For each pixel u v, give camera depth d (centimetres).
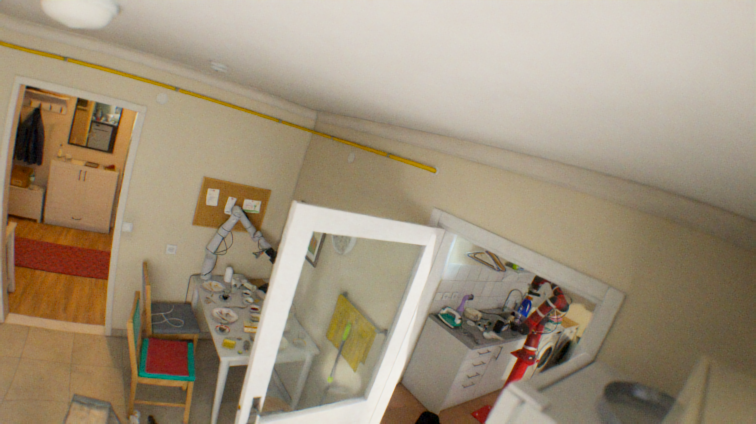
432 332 350.3
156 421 208.4
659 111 48.1
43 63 184.7
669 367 98.0
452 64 66.8
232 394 269.3
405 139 225.1
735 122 36.8
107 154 445.9
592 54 40.8
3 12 145.8
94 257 376.9
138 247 268.7
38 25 168.6
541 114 79.2
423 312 206.8
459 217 183.0
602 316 120.1
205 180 286.5
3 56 163.8
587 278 127.4
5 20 157.1
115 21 118.0
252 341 237.4
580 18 33.9
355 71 102.1
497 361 362.6
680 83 36.4
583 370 100.3
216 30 97.8
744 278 84.3
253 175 311.3
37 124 358.4
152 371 200.1
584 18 33.5
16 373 171.1
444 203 192.6
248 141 299.5
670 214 107.8
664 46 30.9
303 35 78.9
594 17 32.4
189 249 295.8
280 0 58.9
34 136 362.2
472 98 88.3
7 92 172.7
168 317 265.3
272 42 95.2
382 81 104.3
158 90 244.7
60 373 197.4
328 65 105.2
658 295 107.1
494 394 396.3
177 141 264.9
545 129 92.4
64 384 190.6
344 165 277.8
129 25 121.9
